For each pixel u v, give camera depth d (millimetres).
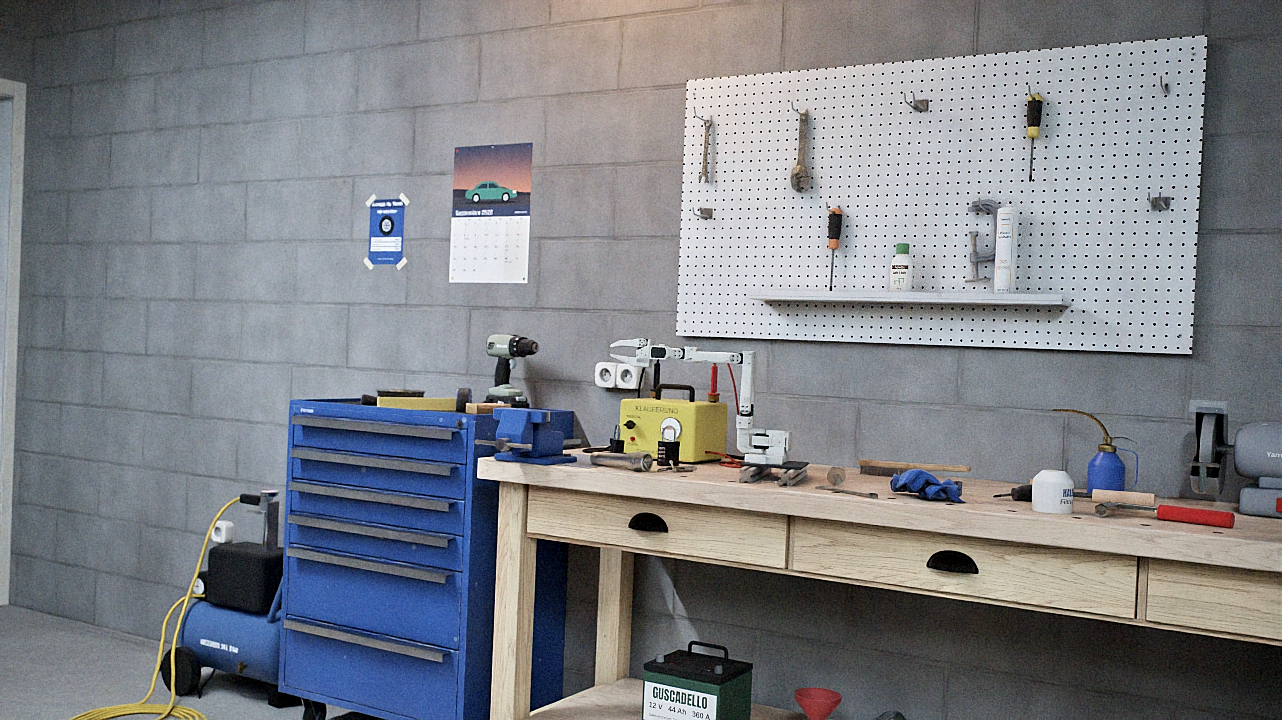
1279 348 2605
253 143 4248
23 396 4930
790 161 3170
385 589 3299
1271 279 2614
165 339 4481
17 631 4546
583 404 3526
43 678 3964
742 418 2739
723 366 3293
